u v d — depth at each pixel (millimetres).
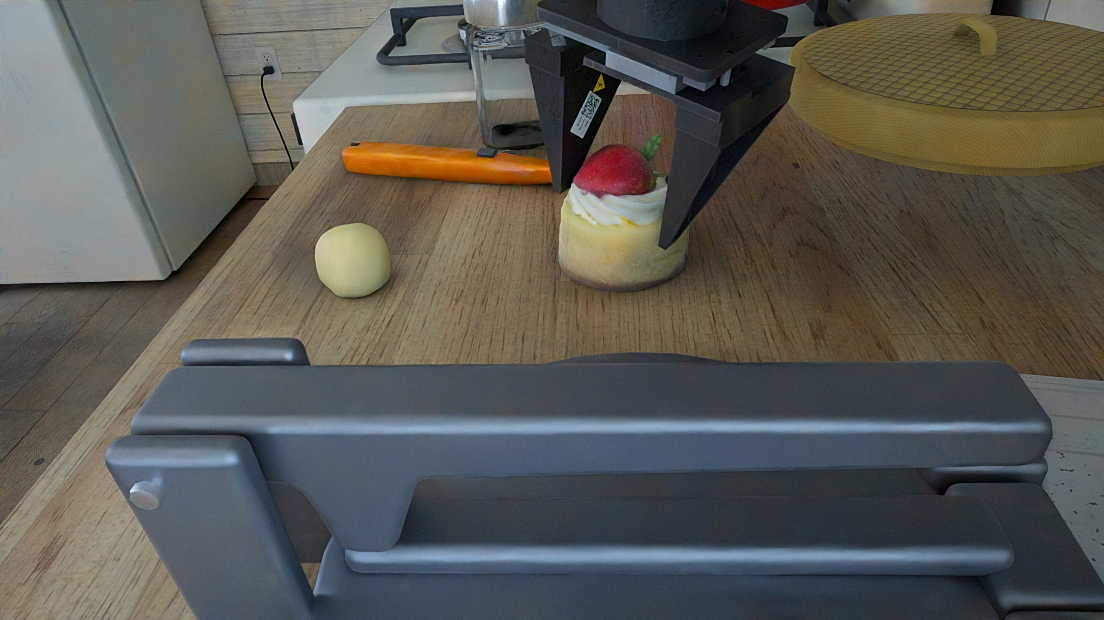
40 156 1969
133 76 2052
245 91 2603
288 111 2636
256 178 2745
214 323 421
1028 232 446
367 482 196
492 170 539
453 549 216
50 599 276
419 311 418
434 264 459
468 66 786
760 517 217
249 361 212
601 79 411
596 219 407
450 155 550
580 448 184
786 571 209
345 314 420
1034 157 354
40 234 2111
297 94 2598
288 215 528
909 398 181
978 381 184
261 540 194
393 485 196
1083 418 297
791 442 179
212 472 179
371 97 726
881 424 176
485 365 201
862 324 382
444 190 546
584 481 246
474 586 217
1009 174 370
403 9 844
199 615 216
